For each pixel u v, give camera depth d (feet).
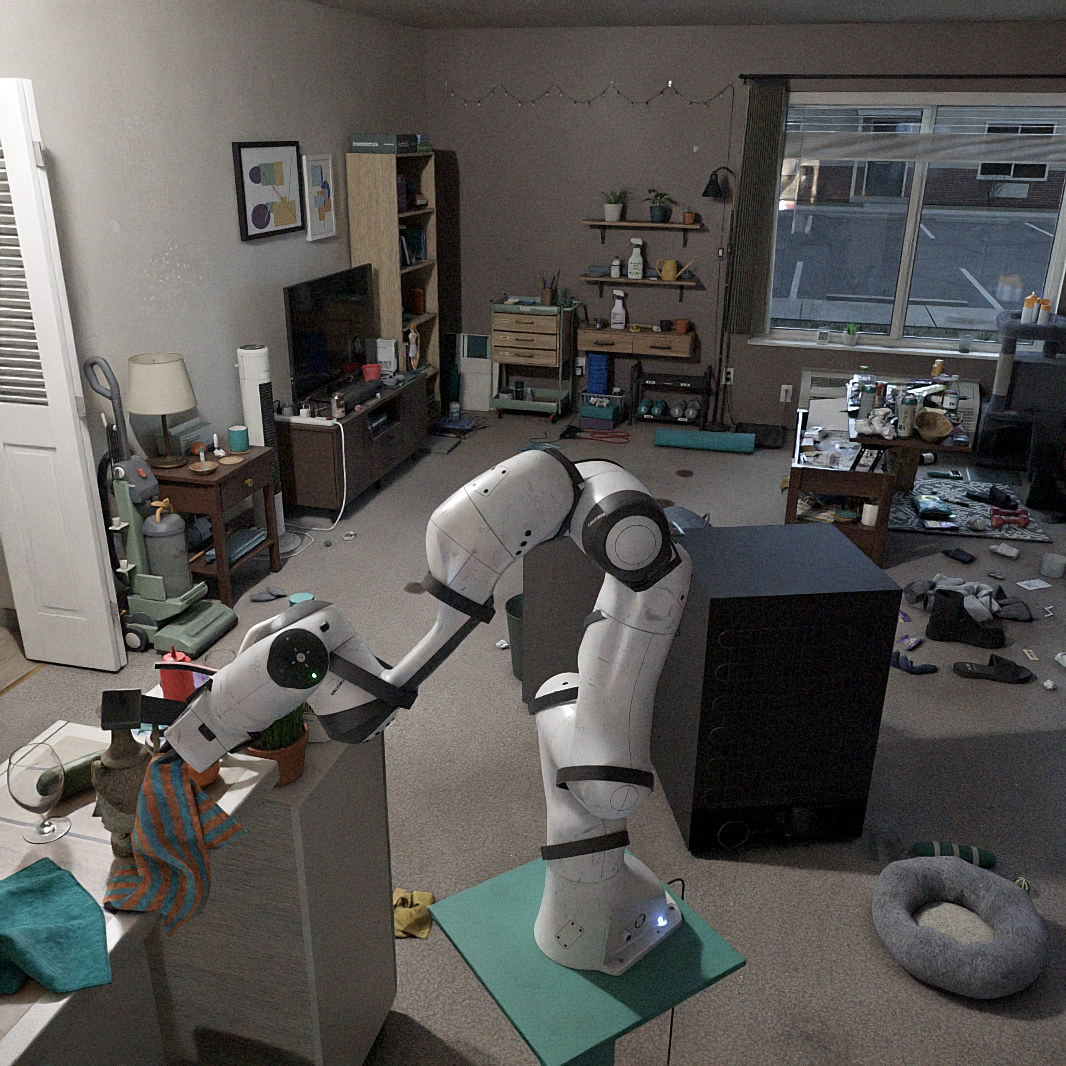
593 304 22.125
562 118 20.870
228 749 3.758
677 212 20.938
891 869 8.381
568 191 21.379
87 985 3.880
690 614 8.627
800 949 8.040
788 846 9.192
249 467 13.504
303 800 5.479
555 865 4.529
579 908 4.534
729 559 8.763
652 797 9.841
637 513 3.694
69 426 10.732
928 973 7.551
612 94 20.438
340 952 6.218
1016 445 20.633
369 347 18.498
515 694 11.591
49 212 10.033
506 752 10.518
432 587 3.830
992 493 17.547
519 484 3.776
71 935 4.090
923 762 10.436
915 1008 7.513
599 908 4.532
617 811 4.059
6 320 10.429
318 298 16.368
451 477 18.685
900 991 7.660
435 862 8.939
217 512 12.895
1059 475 19.194
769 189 20.153
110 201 12.335
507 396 22.166
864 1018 7.424
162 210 13.329
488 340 22.886
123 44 12.247
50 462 10.980
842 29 18.930
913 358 20.739
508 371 23.233
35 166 9.789
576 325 22.401
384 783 6.647
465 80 21.114
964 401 20.048
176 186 13.560
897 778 10.174
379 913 6.813
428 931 8.167
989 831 9.421
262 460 13.815
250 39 14.871
